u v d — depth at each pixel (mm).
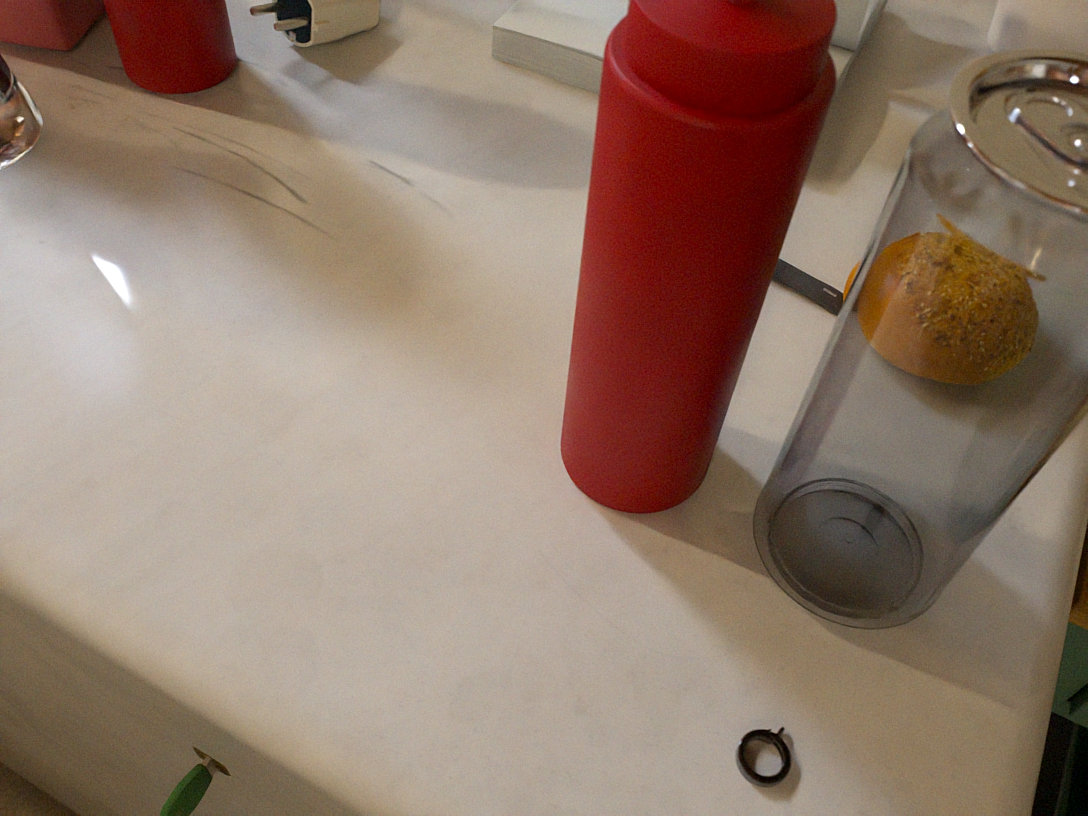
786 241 430
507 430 352
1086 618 445
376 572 312
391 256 406
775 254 251
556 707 288
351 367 366
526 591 311
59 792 931
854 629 311
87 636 303
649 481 315
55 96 461
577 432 317
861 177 463
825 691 297
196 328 373
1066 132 202
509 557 319
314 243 408
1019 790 284
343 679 289
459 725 282
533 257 412
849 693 297
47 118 450
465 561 317
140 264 393
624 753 280
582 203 437
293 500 327
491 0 545
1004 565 330
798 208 445
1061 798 979
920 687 300
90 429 340
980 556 332
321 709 283
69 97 461
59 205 413
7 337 364
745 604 314
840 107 500
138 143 443
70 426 340
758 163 216
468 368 370
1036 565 331
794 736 287
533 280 403
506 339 381
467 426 352
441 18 529
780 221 238
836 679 299
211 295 385
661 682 295
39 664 417
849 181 461
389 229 417
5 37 479
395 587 309
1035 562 332
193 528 318
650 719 287
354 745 278
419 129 464
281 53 497
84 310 375
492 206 431
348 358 369
